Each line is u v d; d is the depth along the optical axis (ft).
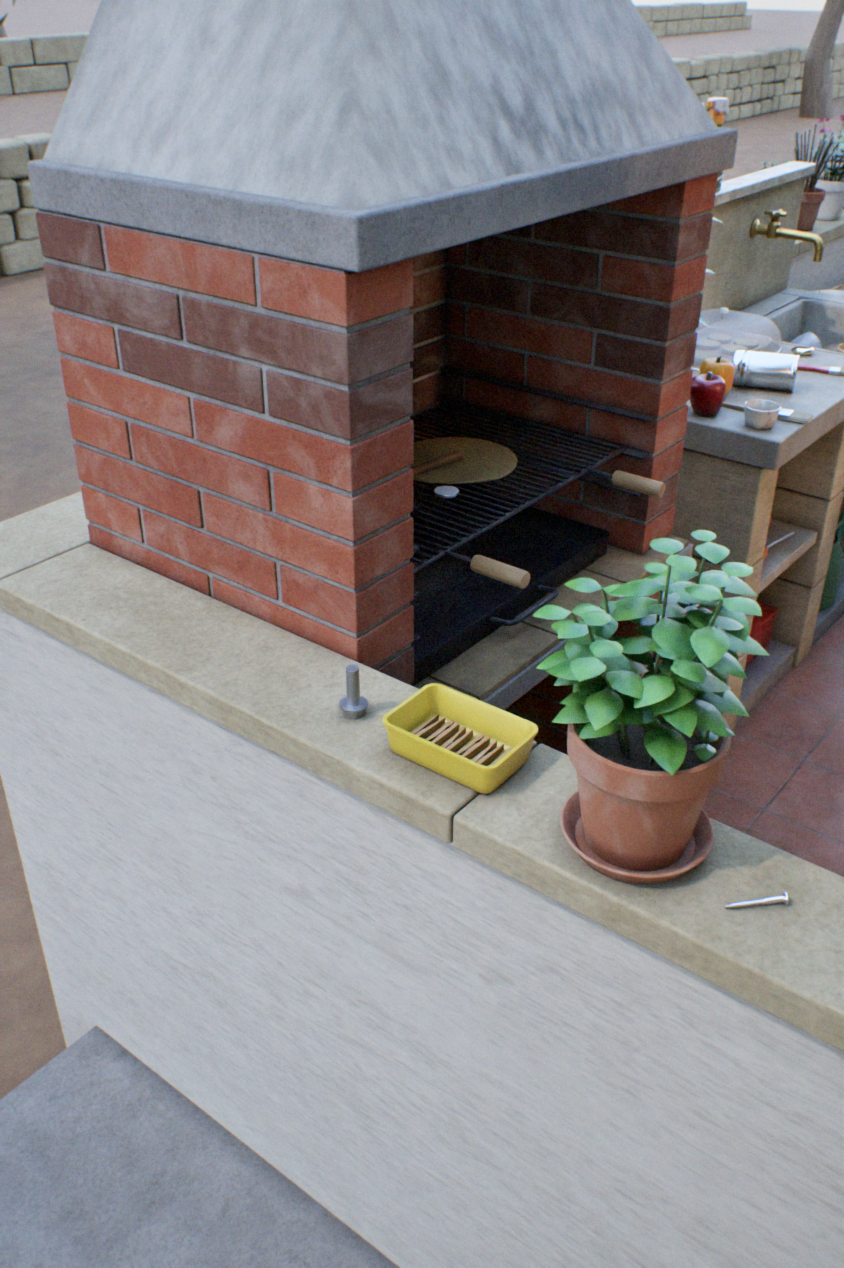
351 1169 5.713
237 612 5.164
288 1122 5.953
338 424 4.317
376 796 4.172
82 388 5.283
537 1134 4.534
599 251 6.222
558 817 3.937
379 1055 5.067
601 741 3.678
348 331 4.120
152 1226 6.006
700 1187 4.023
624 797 3.441
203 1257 5.864
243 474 4.793
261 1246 5.915
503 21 4.716
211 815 5.133
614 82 5.233
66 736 5.733
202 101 4.418
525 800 4.016
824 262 12.935
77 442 5.509
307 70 4.154
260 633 5.004
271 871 5.002
